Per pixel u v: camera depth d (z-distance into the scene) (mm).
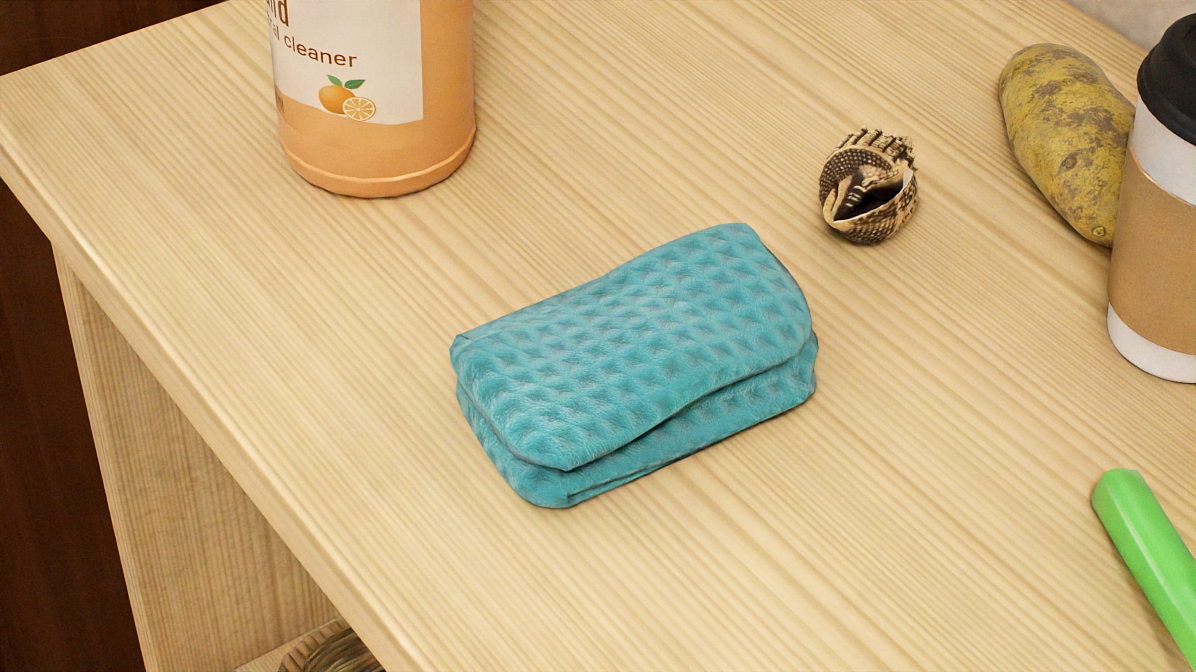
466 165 608
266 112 626
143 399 740
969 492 502
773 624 463
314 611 899
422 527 483
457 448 506
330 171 583
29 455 969
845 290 566
